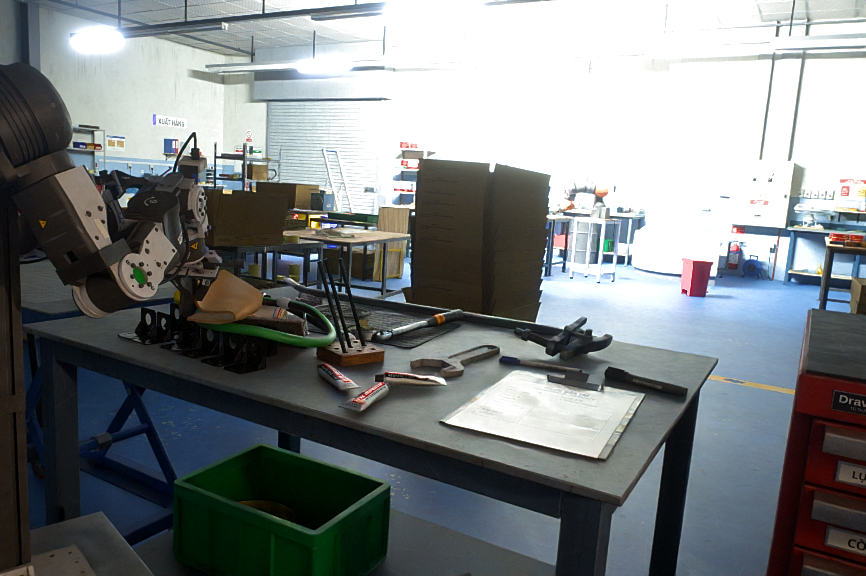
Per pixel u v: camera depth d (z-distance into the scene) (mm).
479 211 4138
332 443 964
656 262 9544
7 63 11727
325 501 1664
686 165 10882
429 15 10998
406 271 8585
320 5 10793
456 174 4241
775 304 7749
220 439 2822
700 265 7881
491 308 4231
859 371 740
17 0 11653
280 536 1386
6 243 878
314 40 12675
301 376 1096
